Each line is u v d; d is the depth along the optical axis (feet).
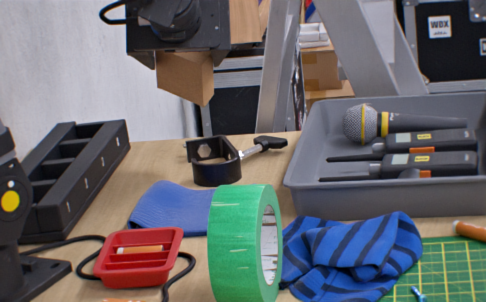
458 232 4.425
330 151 5.473
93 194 5.150
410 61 7.214
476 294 3.974
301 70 11.686
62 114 6.728
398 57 7.214
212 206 3.946
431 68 8.938
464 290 4.012
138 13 4.524
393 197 4.633
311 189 4.669
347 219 4.706
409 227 4.304
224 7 4.934
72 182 4.946
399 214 4.301
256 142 5.505
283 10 5.815
